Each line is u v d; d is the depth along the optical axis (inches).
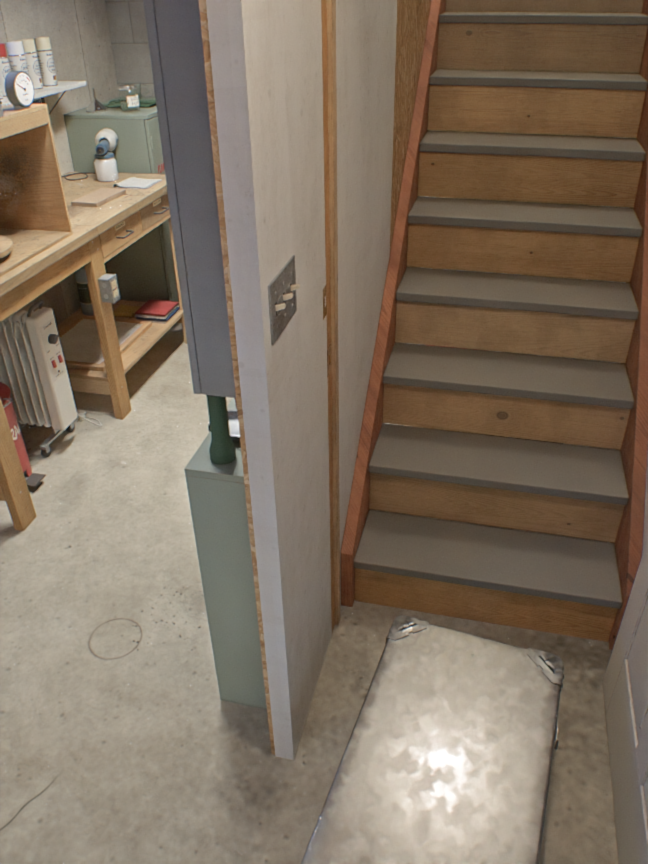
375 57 70.80
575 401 86.46
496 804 53.38
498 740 57.93
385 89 78.33
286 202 47.23
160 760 71.65
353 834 51.71
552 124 103.96
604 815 65.91
